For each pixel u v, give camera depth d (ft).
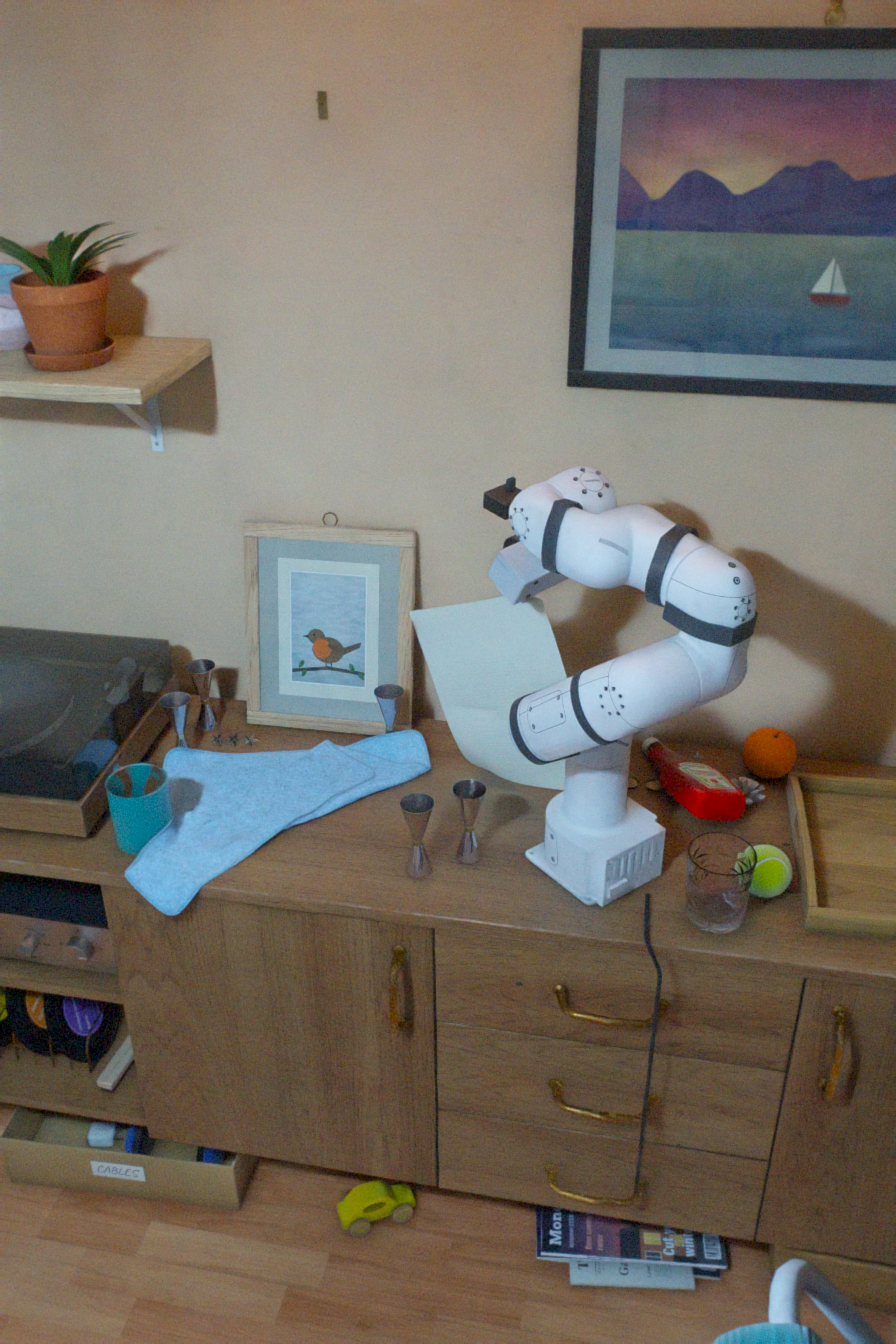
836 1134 5.113
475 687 5.402
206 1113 5.890
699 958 4.730
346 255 5.166
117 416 5.765
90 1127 6.832
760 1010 4.852
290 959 5.242
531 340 5.190
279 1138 5.874
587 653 5.899
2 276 5.129
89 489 5.997
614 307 5.011
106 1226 6.385
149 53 4.917
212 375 5.564
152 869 5.116
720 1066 5.050
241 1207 6.477
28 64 5.034
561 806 5.103
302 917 5.102
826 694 5.752
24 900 5.854
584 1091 5.287
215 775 5.762
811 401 5.083
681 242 4.832
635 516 4.213
